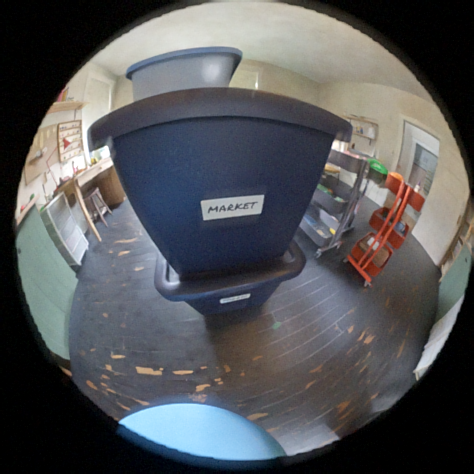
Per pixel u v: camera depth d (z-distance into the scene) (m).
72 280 0.480
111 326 0.456
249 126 0.173
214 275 0.407
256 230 0.341
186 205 0.242
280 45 0.850
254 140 0.191
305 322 0.630
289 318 0.656
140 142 0.140
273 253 0.443
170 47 0.625
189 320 0.624
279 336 0.579
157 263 0.405
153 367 0.367
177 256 0.334
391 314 0.519
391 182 0.479
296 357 0.478
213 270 0.421
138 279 0.768
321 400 0.239
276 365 0.455
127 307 0.594
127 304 0.609
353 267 0.913
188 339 0.540
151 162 0.168
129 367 0.308
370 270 0.714
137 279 0.767
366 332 0.494
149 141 0.145
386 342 0.373
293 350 0.511
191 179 0.211
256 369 0.443
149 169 0.174
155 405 0.174
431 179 1.392
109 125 0.083
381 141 1.540
